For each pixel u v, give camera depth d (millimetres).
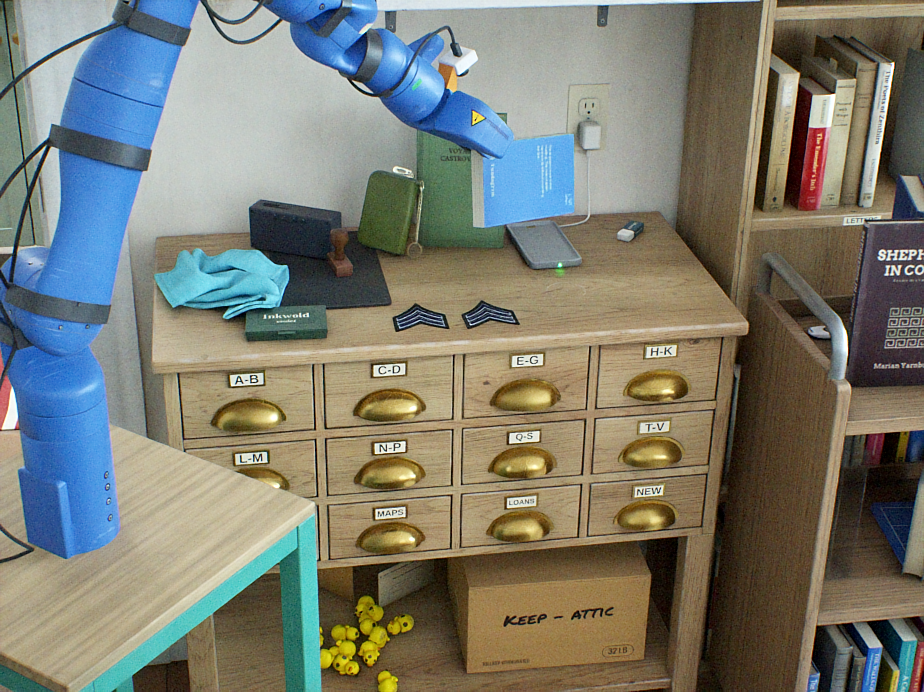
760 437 2174
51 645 1436
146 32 1384
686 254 2285
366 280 2168
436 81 1779
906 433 2452
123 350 2405
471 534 2171
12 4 3822
